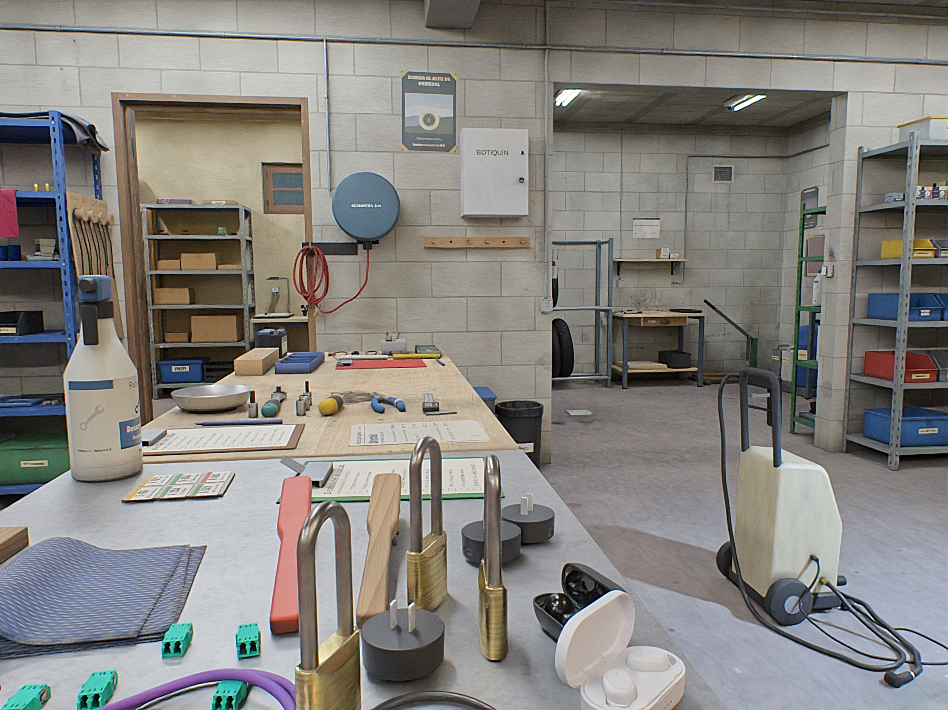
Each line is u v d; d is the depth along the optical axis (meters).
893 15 4.032
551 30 3.801
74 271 3.618
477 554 0.575
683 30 3.899
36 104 3.503
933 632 2.125
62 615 0.484
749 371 2.283
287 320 6.270
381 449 0.980
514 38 3.780
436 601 0.503
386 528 0.586
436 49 3.732
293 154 6.683
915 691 1.824
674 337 7.416
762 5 3.942
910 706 1.760
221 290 6.739
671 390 6.729
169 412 1.267
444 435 1.061
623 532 2.978
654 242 7.265
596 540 2.889
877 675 1.898
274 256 6.768
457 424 1.141
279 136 6.646
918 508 3.261
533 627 0.477
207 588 0.541
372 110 3.724
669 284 7.340
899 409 4.171
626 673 0.371
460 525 0.675
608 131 7.065
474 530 0.596
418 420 1.180
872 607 2.288
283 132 6.647
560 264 7.158
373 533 0.578
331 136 3.711
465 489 0.779
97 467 0.820
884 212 4.180
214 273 6.336
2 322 3.313
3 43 3.452
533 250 3.929
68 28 3.458
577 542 0.630
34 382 3.654
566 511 0.714
